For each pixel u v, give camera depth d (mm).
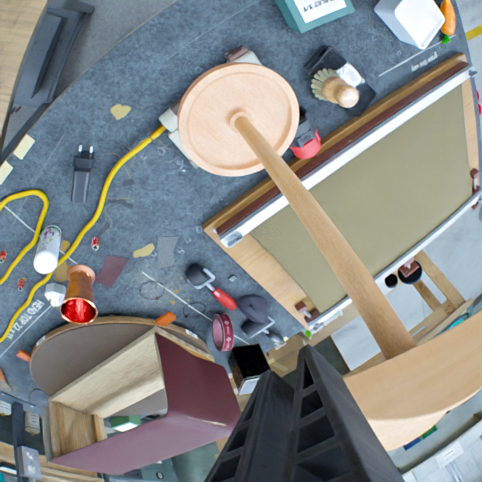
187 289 810
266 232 711
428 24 463
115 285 727
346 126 639
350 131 642
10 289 625
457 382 90
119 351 806
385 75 595
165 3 1007
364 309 153
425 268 1993
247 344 1061
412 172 771
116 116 497
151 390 959
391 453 1901
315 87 549
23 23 362
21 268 605
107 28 996
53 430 774
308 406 74
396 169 737
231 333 838
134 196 606
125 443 651
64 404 887
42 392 904
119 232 644
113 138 520
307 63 533
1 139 493
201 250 746
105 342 772
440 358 99
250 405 90
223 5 427
